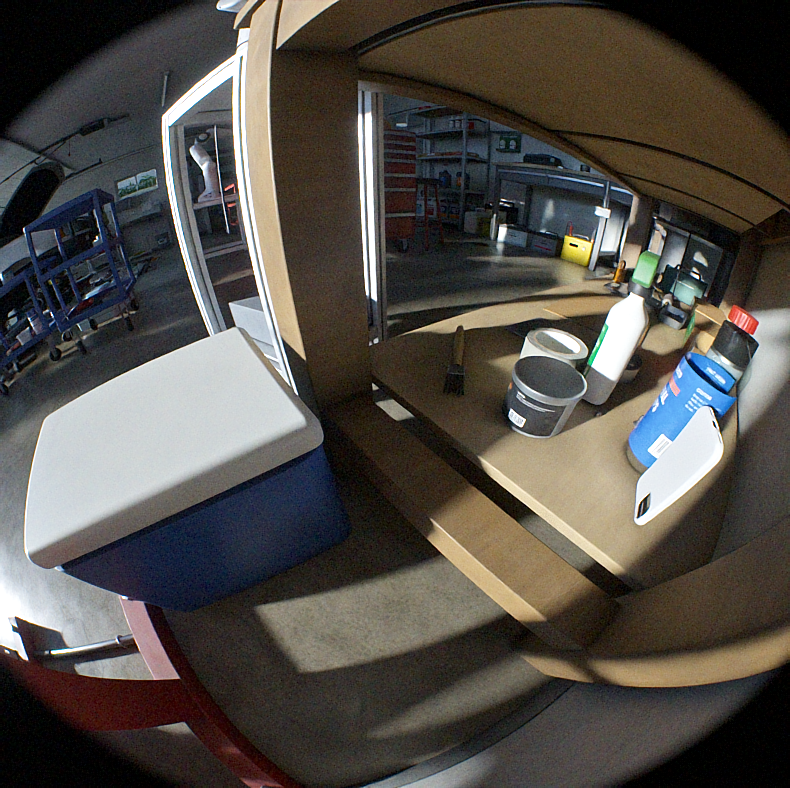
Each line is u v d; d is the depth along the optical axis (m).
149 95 0.940
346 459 0.531
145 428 0.243
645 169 0.381
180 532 0.223
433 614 0.363
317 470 0.300
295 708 0.217
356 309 0.348
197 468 0.212
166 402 0.274
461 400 0.396
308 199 0.228
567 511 0.263
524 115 0.287
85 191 2.464
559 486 0.287
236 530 0.273
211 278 1.739
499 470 0.309
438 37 0.081
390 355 0.480
